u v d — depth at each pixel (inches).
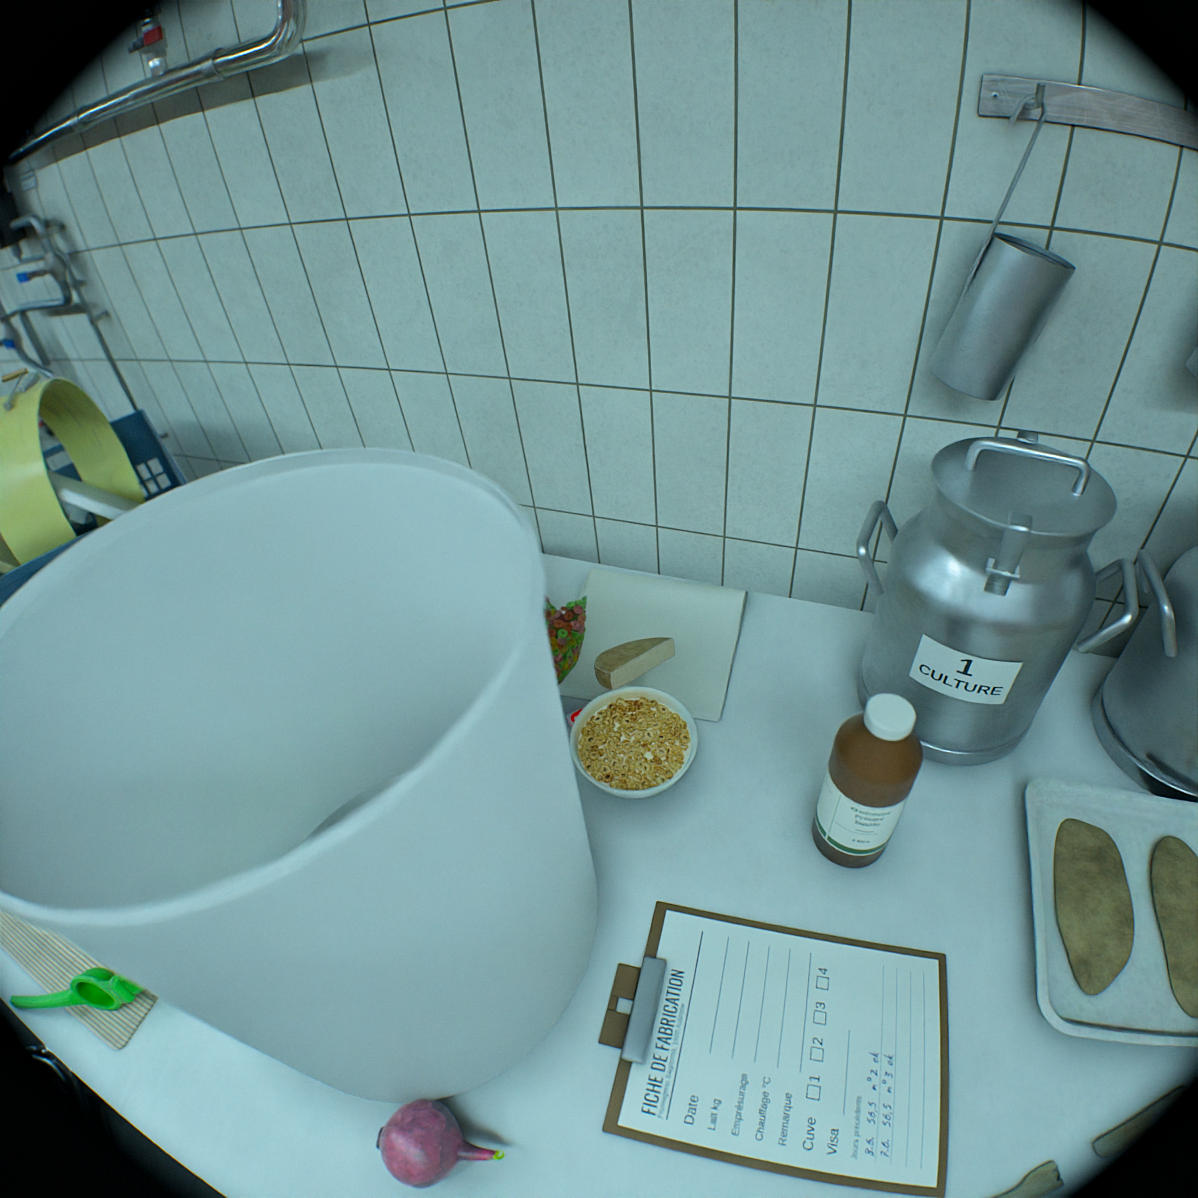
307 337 44.38
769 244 30.56
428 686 29.41
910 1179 19.09
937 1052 22.12
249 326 45.55
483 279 37.01
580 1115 21.82
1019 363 26.81
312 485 22.35
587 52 27.49
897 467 35.67
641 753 31.24
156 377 53.06
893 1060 22.12
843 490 37.78
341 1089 21.06
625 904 27.78
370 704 29.64
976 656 26.84
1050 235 25.89
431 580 24.80
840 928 26.24
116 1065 22.84
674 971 25.35
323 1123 21.72
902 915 26.37
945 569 26.64
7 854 13.47
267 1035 15.16
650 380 37.57
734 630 39.54
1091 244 25.45
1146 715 28.28
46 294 51.18
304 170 35.96
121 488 51.00
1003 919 25.71
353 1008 14.85
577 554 48.99
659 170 30.02
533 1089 22.56
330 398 47.47
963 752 30.82
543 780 17.35
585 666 38.16
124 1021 24.23
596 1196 19.81
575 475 44.11
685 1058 22.90
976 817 29.35
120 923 9.84
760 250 30.89
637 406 38.99
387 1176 20.39
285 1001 13.62
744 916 27.00
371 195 35.74
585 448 42.35
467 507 20.89
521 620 22.33
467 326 39.45
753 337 33.85
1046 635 25.44
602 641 39.62
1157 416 28.75
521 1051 22.82
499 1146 21.14
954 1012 23.27
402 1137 19.28
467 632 26.15
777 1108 21.36
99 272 47.16
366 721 30.18
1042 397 30.41
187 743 23.64
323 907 11.93
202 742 24.33
